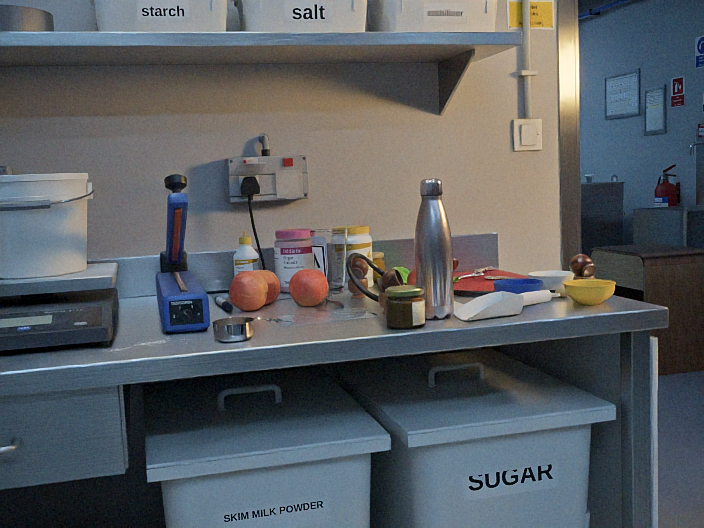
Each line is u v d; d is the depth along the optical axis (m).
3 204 1.440
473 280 2.003
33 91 1.895
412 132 2.142
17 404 1.260
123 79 1.944
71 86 1.916
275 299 1.778
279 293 1.935
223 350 1.311
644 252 4.377
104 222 1.963
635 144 5.973
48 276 1.507
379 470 1.763
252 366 1.322
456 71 2.025
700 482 2.907
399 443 1.589
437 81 2.147
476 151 2.194
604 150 6.370
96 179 1.949
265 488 1.427
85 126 1.932
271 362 1.330
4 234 1.475
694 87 5.309
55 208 1.494
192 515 1.399
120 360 1.270
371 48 1.851
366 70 2.095
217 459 1.377
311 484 1.448
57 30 1.896
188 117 1.991
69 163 1.930
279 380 1.877
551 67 2.228
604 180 6.400
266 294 1.699
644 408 1.552
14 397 1.258
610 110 6.244
